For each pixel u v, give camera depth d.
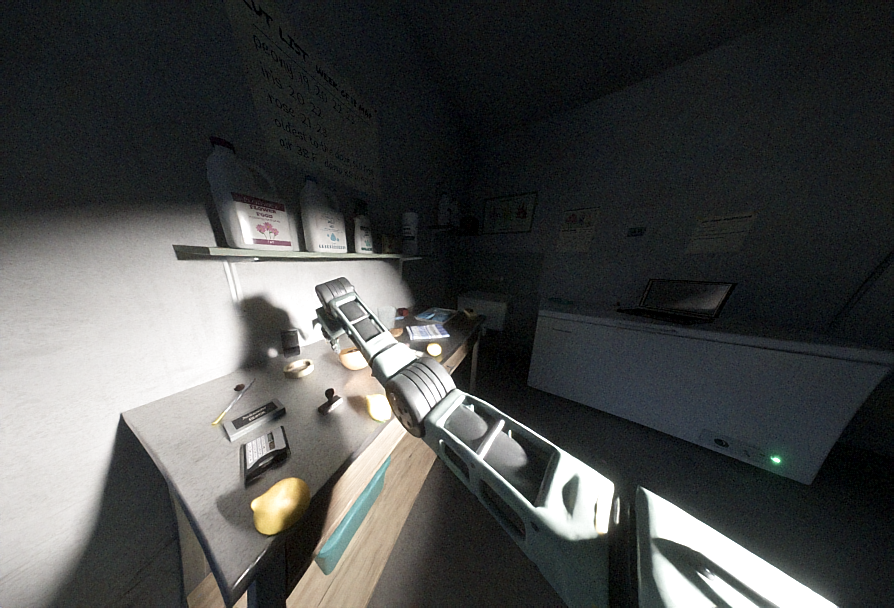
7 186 0.527
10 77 0.530
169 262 0.664
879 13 1.589
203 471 0.471
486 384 2.175
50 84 0.552
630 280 2.130
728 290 1.605
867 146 1.633
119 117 0.600
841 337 1.783
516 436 1.584
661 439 1.685
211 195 0.713
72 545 0.666
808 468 1.479
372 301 1.398
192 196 0.684
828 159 1.674
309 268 0.995
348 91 1.067
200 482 0.452
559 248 2.335
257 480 0.444
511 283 2.670
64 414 0.602
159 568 0.801
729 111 1.772
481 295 2.805
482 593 0.931
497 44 1.510
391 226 1.457
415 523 1.097
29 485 0.601
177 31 0.666
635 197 2.013
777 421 1.472
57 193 0.555
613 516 0.173
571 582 0.166
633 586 0.153
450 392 0.313
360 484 0.581
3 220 0.527
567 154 2.174
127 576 0.753
